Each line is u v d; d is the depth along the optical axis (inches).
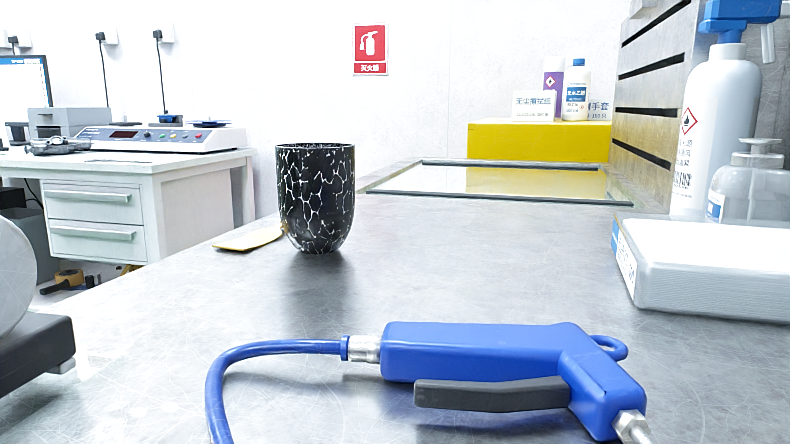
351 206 18.46
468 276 16.39
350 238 20.99
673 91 27.05
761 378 10.32
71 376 10.32
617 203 29.18
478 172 46.12
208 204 78.13
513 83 75.35
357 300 14.36
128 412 9.12
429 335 10.14
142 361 10.93
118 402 9.43
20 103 89.78
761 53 23.49
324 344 10.44
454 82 77.54
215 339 11.96
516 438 8.44
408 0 76.71
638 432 7.72
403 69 79.13
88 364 10.80
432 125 79.83
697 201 22.62
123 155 74.06
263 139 88.00
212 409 8.67
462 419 8.95
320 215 17.64
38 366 9.30
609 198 33.47
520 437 8.47
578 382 8.72
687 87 22.75
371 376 10.35
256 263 17.67
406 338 10.01
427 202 28.76
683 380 10.24
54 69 96.25
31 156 72.53
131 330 12.42
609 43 70.91
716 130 21.73
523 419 8.95
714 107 21.62
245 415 9.04
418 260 18.06
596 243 20.34
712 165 22.05
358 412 9.14
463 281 15.93
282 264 17.56
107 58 92.68
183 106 90.71
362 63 80.52
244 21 84.26
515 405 8.70
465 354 9.68
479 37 75.21
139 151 80.59
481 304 14.10
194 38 87.29
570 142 51.60
